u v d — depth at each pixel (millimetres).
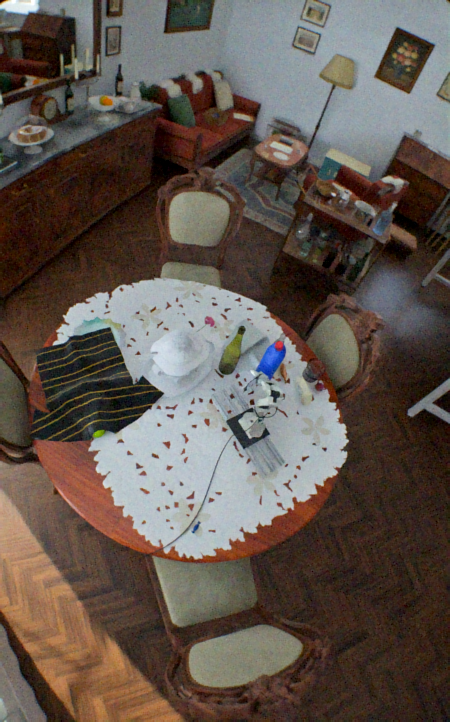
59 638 1458
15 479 1826
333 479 1436
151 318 1661
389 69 3419
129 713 1342
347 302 1724
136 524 1178
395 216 4535
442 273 4042
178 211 2100
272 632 1121
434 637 1810
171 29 2878
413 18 2926
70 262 2759
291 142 3949
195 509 1254
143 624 1597
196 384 1511
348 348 1688
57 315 2466
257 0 3376
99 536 1789
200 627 1298
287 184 4223
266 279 3150
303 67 3816
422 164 3801
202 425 1437
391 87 3569
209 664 958
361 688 1592
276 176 3968
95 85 2549
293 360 1719
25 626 1444
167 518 1214
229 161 4234
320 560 1975
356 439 2482
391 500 2282
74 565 1674
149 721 1340
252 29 3662
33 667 1352
